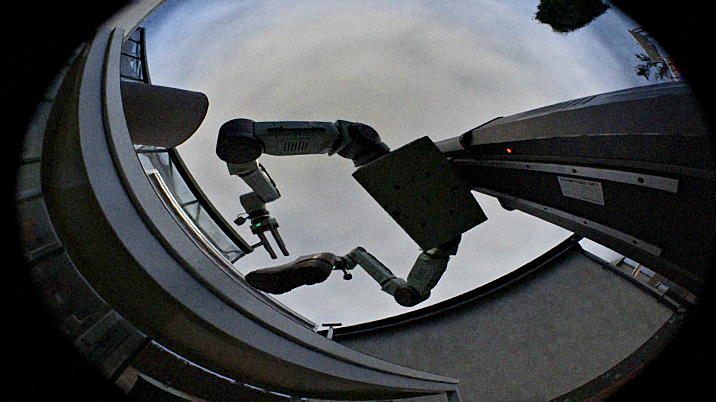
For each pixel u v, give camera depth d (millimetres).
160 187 701
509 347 1166
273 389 363
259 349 122
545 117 115
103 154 81
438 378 289
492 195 330
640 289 619
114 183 92
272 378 293
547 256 1963
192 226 787
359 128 393
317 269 425
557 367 572
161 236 120
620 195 73
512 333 1339
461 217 357
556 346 832
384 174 331
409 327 2196
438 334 1856
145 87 172
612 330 523
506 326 1485
